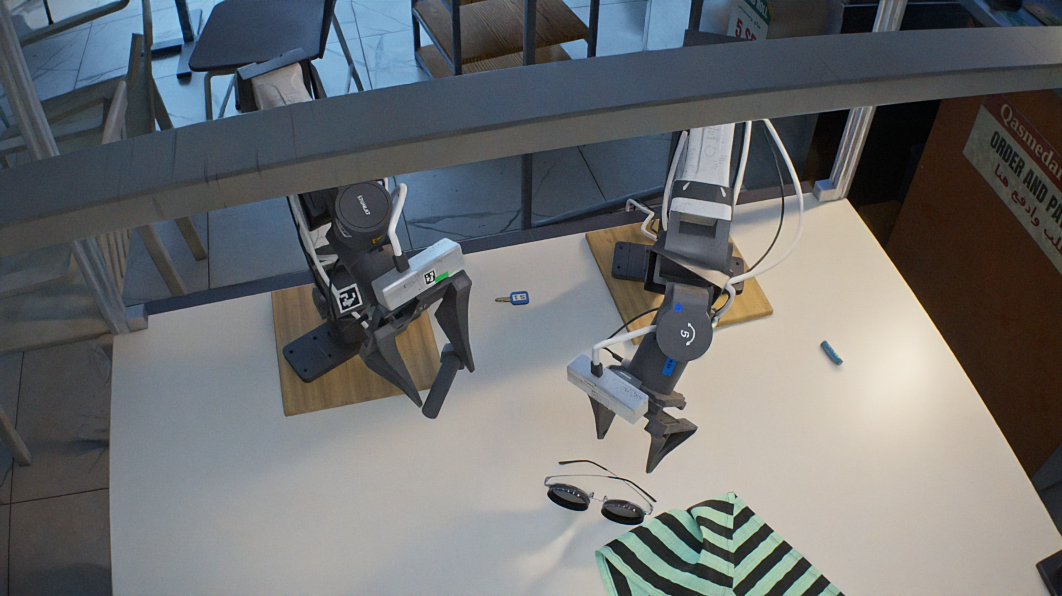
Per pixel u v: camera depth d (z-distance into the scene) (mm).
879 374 1181
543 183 2658
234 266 2402
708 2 2563
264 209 2565
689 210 906
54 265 1498
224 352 1189
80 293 1751
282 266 2405
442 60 3005
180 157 286
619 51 3183
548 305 1261
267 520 1013
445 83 316
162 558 965
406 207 2576
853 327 1241
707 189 905
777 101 325
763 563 985
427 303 895
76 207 270
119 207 275
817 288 1293
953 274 1870
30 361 2140
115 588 931
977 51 353
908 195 1993
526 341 1216
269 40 2403
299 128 297
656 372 921
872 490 1052
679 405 955
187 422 1105
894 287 1298
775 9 2183
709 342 845
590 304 1264
